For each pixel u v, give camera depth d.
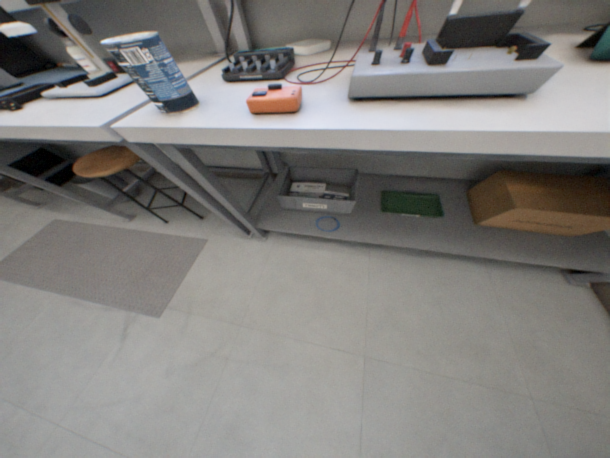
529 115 0.229
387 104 0.284
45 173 1.536
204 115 0.325
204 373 0.759
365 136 0.257
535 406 0.621
